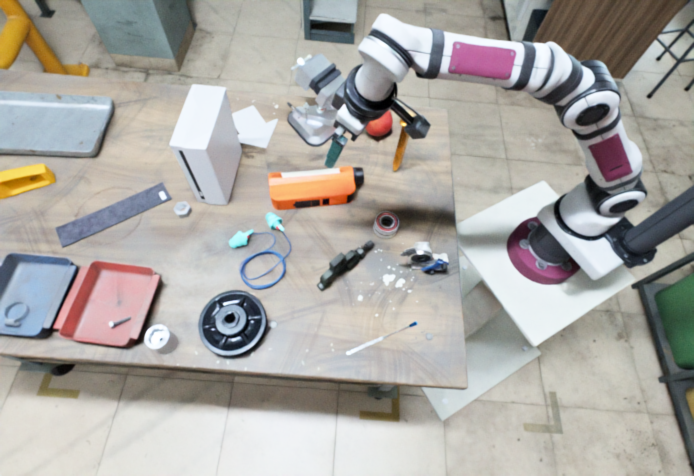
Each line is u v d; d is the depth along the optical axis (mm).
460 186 2007
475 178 2037
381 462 1416
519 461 1446
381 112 513
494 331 1652
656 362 1649
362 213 886
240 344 705
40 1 2336
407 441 1453
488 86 2364
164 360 715
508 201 1076
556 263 936
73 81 1017
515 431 1492
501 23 2659
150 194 869
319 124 953
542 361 1621
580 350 1652
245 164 929
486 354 1605
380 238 860
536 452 1463
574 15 1994
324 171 878
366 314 779
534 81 471
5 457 1350
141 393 1469
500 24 2654
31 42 1907
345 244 847
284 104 1026
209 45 2380
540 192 1097
